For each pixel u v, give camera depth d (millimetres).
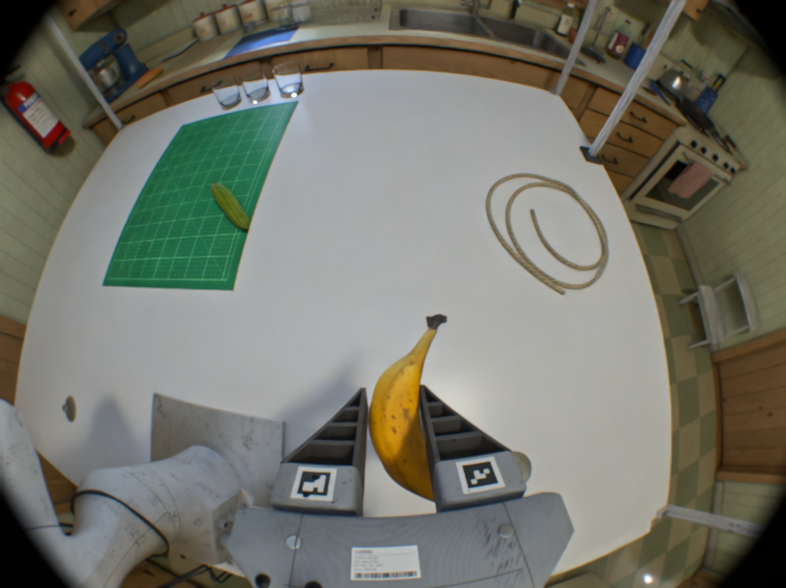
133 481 162
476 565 59
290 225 510
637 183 1230
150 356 402
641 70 333
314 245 493
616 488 317
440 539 71
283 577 54
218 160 589
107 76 616
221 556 229
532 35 936
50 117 440
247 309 444
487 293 461
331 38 718
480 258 487
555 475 341
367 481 347
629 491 310
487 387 402
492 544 66
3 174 324
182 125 679
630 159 1104
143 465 207
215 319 436
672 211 1305
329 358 417
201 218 517
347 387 401
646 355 413
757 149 610
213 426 355
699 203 1148
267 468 337
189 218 519
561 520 69
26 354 353
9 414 62
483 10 938
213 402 381
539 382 403
